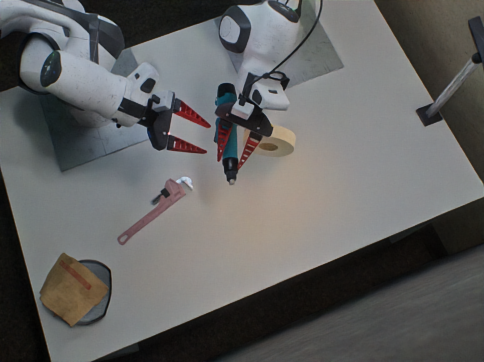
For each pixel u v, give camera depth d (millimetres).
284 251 1276
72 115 1386
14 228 2111
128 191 1332
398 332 440
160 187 1335
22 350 1950
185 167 1353
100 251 1279
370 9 1517
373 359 360
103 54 875
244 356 1088
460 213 1680
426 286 825
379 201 1318
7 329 1976
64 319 1165
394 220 1300
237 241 1285
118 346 1203
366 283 2025
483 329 299
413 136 1378
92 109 841
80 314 1175
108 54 883
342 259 2058
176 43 1482
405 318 518
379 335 474
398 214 1306
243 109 887
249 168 1351
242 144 1374
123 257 1274
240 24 884
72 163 1349
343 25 1499
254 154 1364
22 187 1338
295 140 1377
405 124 1390
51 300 1163
